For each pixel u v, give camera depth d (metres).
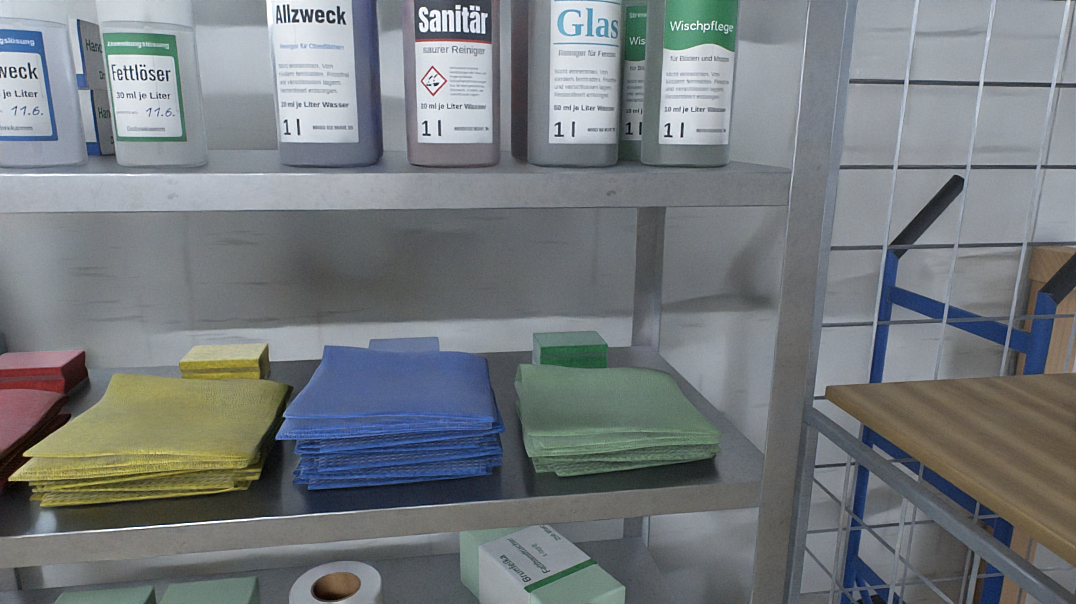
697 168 0.675
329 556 1.417
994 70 1.392
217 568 1.385
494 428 0.703
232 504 0.657
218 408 0.761
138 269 1.227
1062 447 0.681
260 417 0.744
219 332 1.275
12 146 0.582
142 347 1.260
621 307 1.388
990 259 1.495
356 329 1.314
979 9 1.357
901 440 0.706
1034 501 0.582
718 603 1.598
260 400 0.773
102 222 1.200
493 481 0.704
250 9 1.157
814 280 0.662
